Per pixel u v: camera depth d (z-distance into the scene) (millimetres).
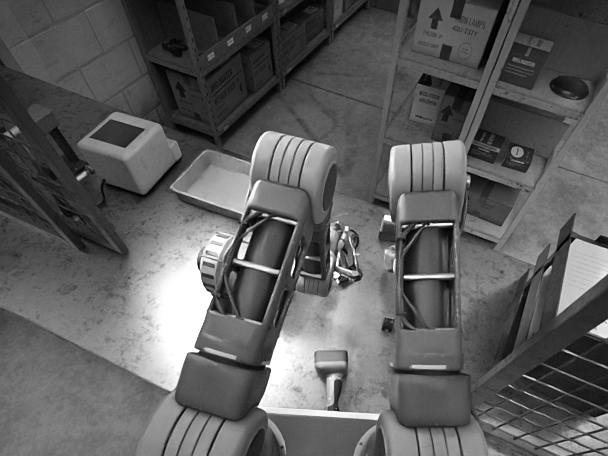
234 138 2733
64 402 1723
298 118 2901
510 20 1383
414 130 2060
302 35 3060
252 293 406
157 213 1075
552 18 1545
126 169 1011
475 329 951
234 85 2598
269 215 415
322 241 591
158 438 368
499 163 1966
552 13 1533
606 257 813
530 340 486
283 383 848
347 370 819
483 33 1530
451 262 464
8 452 1604
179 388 383
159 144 1078
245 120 2846
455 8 1498
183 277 972
